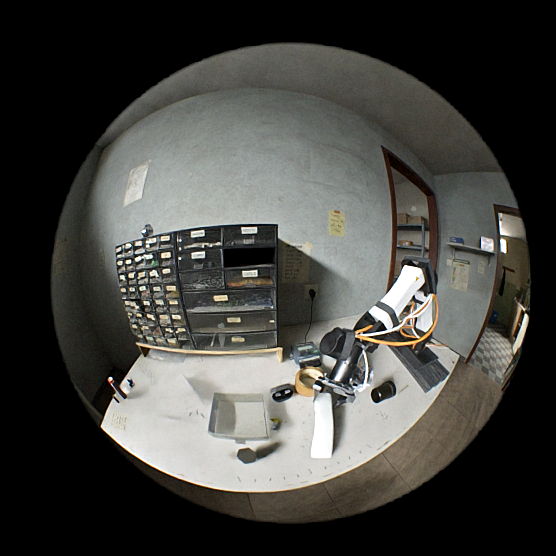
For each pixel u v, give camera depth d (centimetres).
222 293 52.5
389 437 14.3
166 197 45.5
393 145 66.6
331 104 44.8
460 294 91.0
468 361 54.0
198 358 46.2
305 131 52.8
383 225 82.6
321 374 39.5
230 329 44.0
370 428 19.7
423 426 30.7
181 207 50.4
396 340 52.7
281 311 78.4
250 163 53.6
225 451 13.6
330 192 68.0
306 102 42.2
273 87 29.1
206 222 56.8
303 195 65.2
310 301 81.4
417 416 16.2
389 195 78.2
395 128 49.9
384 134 61.4
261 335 54.3
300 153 57.6
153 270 33.3
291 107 43.1
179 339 38.9
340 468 9.8
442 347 40.6
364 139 60.9
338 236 75.9
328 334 31.0
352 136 58.8
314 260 75.8
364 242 81.4
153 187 40.0
